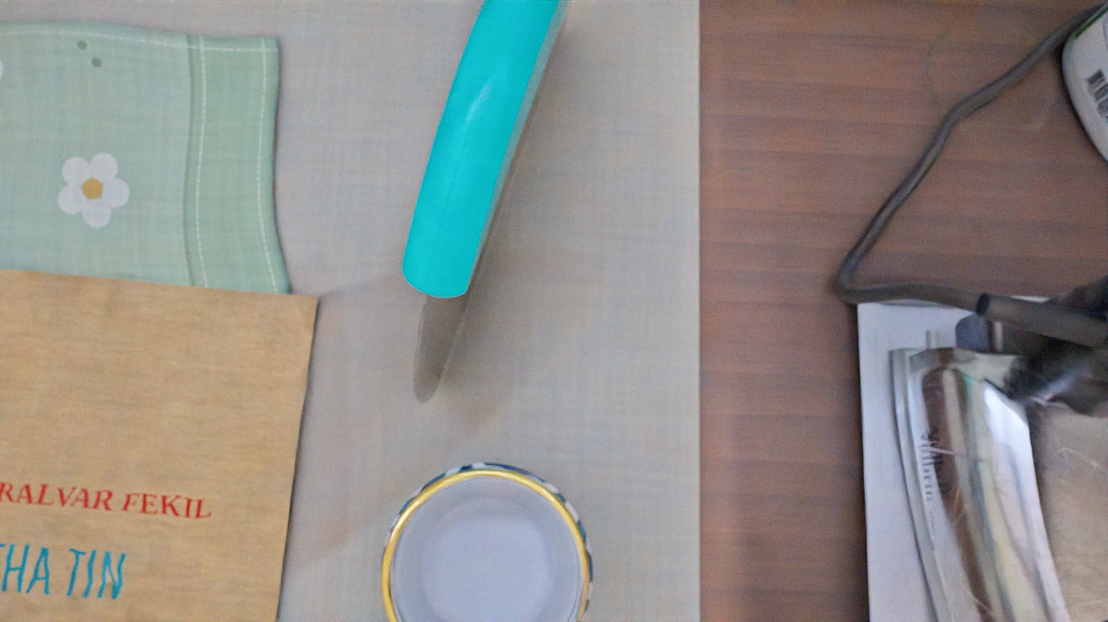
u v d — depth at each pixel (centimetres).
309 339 42.0
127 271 42.6
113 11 45.6
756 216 45.5
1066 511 35.3
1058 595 34.7
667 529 41.2
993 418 36.3
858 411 43.5
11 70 44.6
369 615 39.9
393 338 42.5
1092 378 34.4
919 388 39.8
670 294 43.6
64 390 40.9
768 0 48.0
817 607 41.5
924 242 45.4
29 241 42.8
